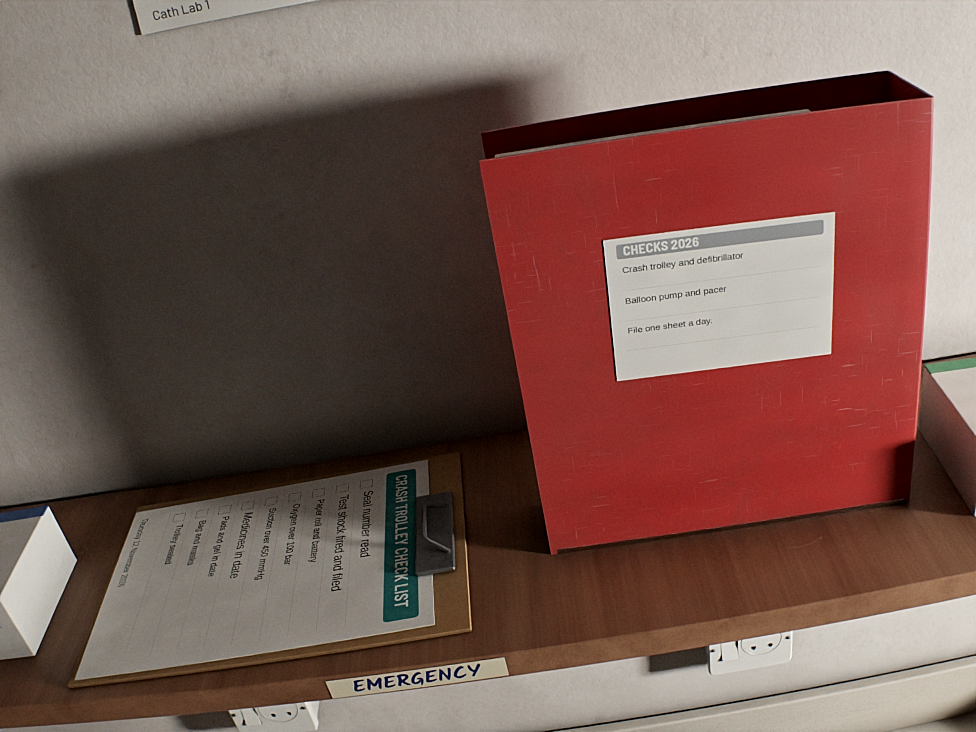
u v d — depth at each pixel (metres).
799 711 1.076
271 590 0.719
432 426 0.873
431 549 0.726
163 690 0.647
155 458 0.881
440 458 0.842
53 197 0.745
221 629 0.688
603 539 0.704
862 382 0.633
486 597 0.682
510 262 0.588
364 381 0.846
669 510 0.689
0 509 0.896
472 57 0.704
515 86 0.717
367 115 0.724
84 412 0.852
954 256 0.803
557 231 0.577
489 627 0.655
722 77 0.718
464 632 0.653
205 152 0.733
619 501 0.685
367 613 0.680
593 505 0.687
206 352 0.825
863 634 1.043
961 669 1.057
